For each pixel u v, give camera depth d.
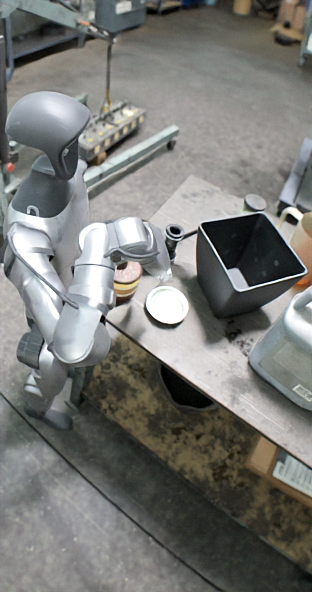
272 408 0.517
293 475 0.747
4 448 1.217
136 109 2.806
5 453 1.201
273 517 0.698
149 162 2.564
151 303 0.734
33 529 0.966
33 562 0.872
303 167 2.068
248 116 3.017
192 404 1.055
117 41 4.961
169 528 0.899
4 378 1.455
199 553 0.804
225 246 0.744
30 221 0.611
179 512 0.936
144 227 0.520
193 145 2.695
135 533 0.909
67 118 0.516
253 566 0.712
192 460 0.911
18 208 0.633
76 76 3.944
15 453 1.198
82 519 0.977
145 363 1.212
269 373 0.543
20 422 1.296
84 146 2.436
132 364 1.217
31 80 3.944
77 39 5.129
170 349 0.656
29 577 0.831
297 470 0.754
